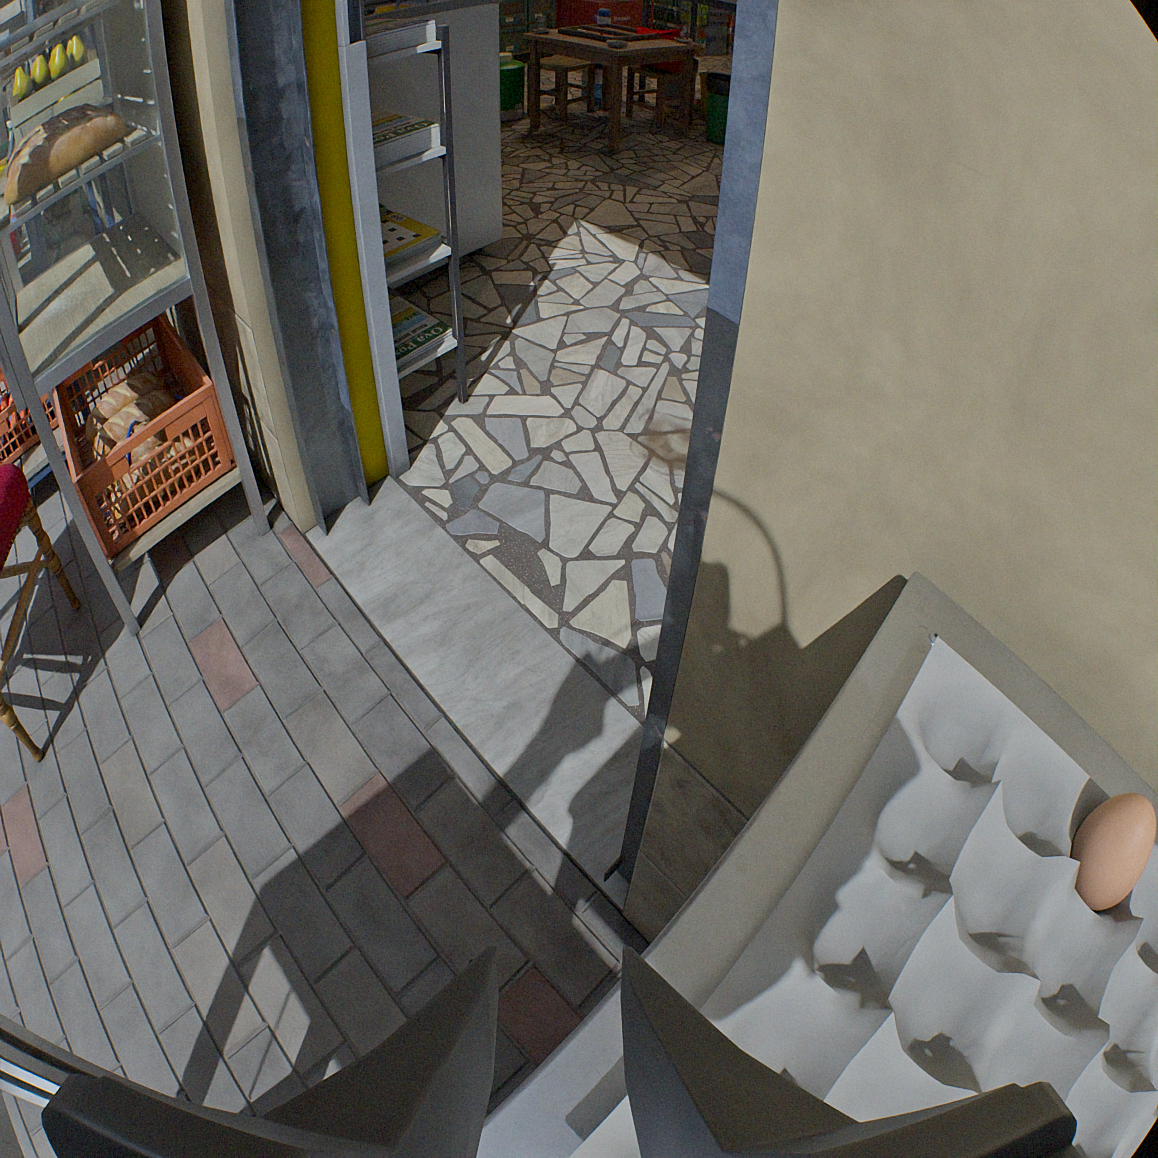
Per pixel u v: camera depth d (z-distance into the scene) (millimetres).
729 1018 194
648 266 2283
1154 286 181
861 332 323
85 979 841
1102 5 136
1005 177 220
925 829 243
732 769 601
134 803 1063
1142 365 202
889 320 307
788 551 437
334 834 1071
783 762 539
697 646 561
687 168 3004
